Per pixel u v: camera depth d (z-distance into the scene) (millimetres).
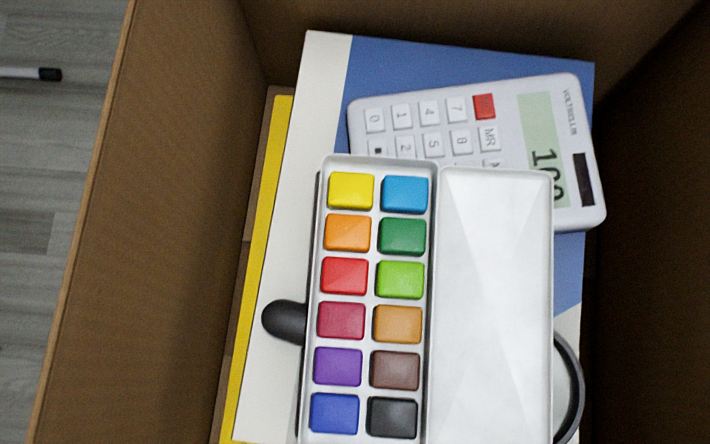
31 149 1215
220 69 340
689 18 331
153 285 277
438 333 308
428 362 294
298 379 322
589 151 328
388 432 287
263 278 336
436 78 363
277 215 344
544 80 340
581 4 329
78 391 215
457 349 306
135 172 243
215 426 410
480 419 300
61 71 1248
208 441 409
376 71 365
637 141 385
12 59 1265
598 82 409
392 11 356
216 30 326
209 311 376
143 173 251
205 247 352
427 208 311
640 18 336
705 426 273
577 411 303
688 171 315
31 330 1127
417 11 353
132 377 265
